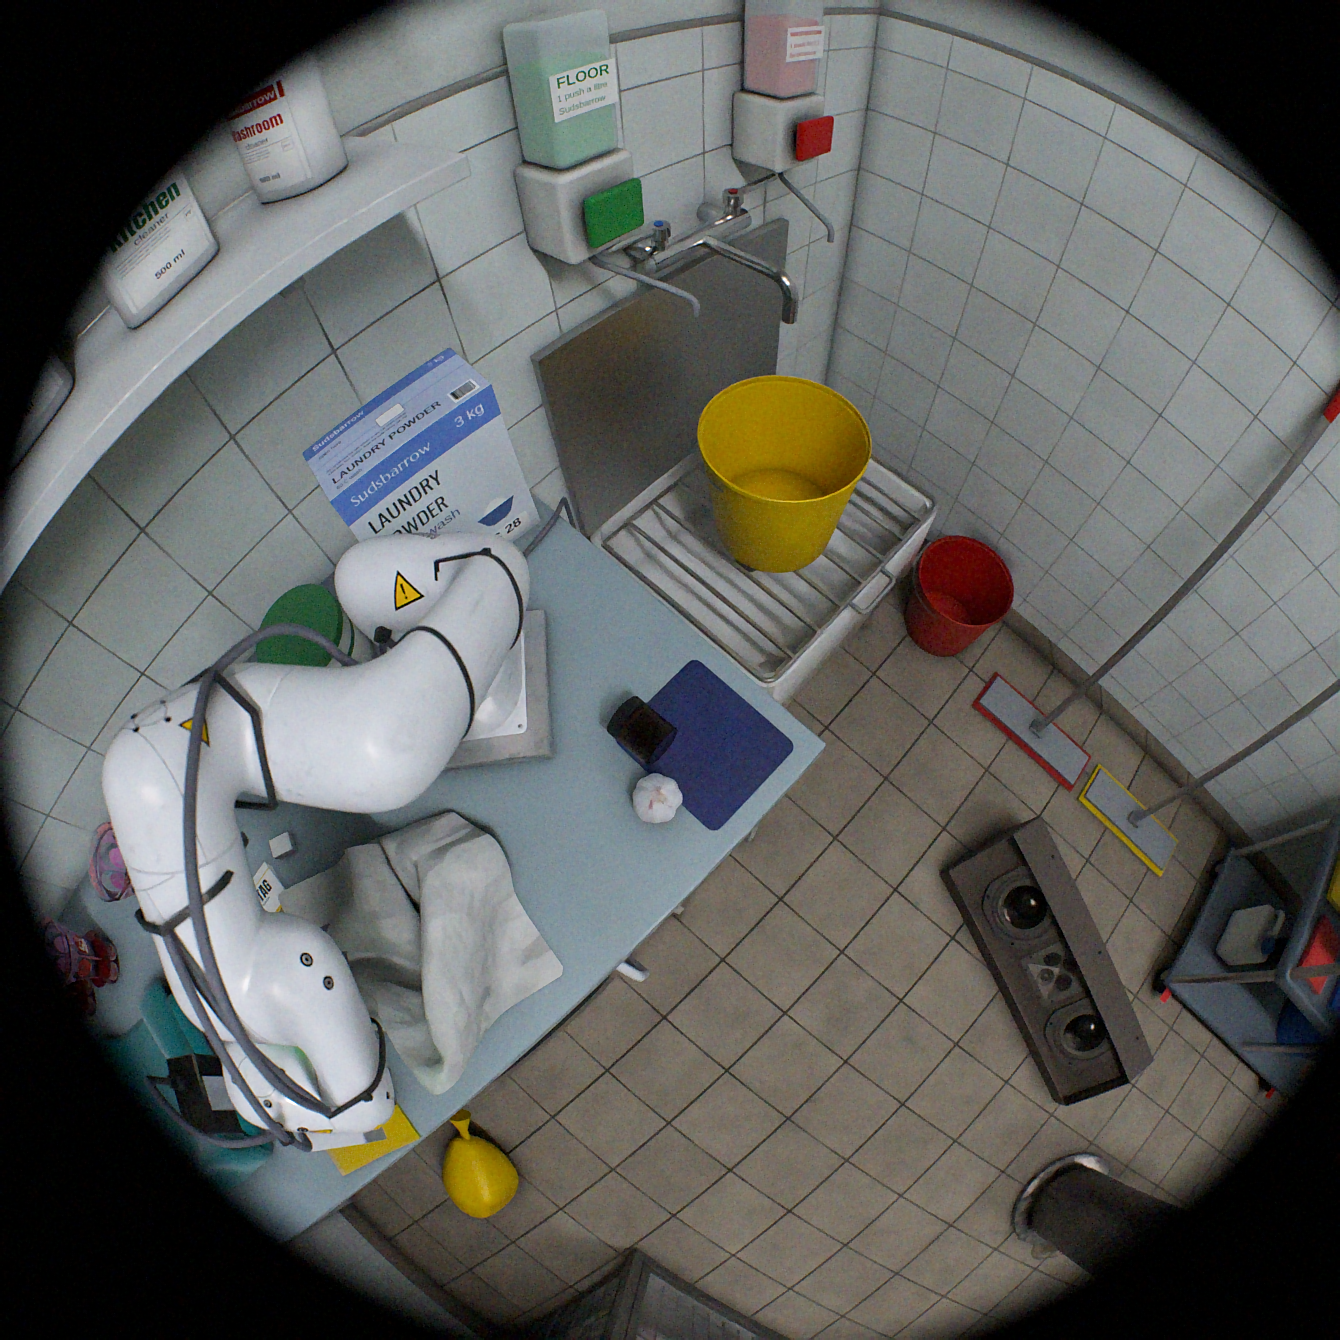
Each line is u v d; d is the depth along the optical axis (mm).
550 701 730
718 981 1416
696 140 726
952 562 1693
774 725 719
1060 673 1720
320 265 490
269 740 286
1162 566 1190
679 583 1464
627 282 868
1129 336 893
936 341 1259
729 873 1521
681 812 681
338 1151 497
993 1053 1313
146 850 211
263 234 305
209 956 181
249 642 307
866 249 1190
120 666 552
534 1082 1301
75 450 229
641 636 762
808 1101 1288
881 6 658
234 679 295
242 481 588
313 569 770
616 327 901
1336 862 915
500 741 696
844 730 1662
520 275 715
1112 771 1600
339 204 307
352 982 306
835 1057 1333
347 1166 490
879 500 1404
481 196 577
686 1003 1394
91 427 236
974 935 1424
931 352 1293
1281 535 873
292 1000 256
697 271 935
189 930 226
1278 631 1000
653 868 658
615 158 573
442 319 674
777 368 1391
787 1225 1139
